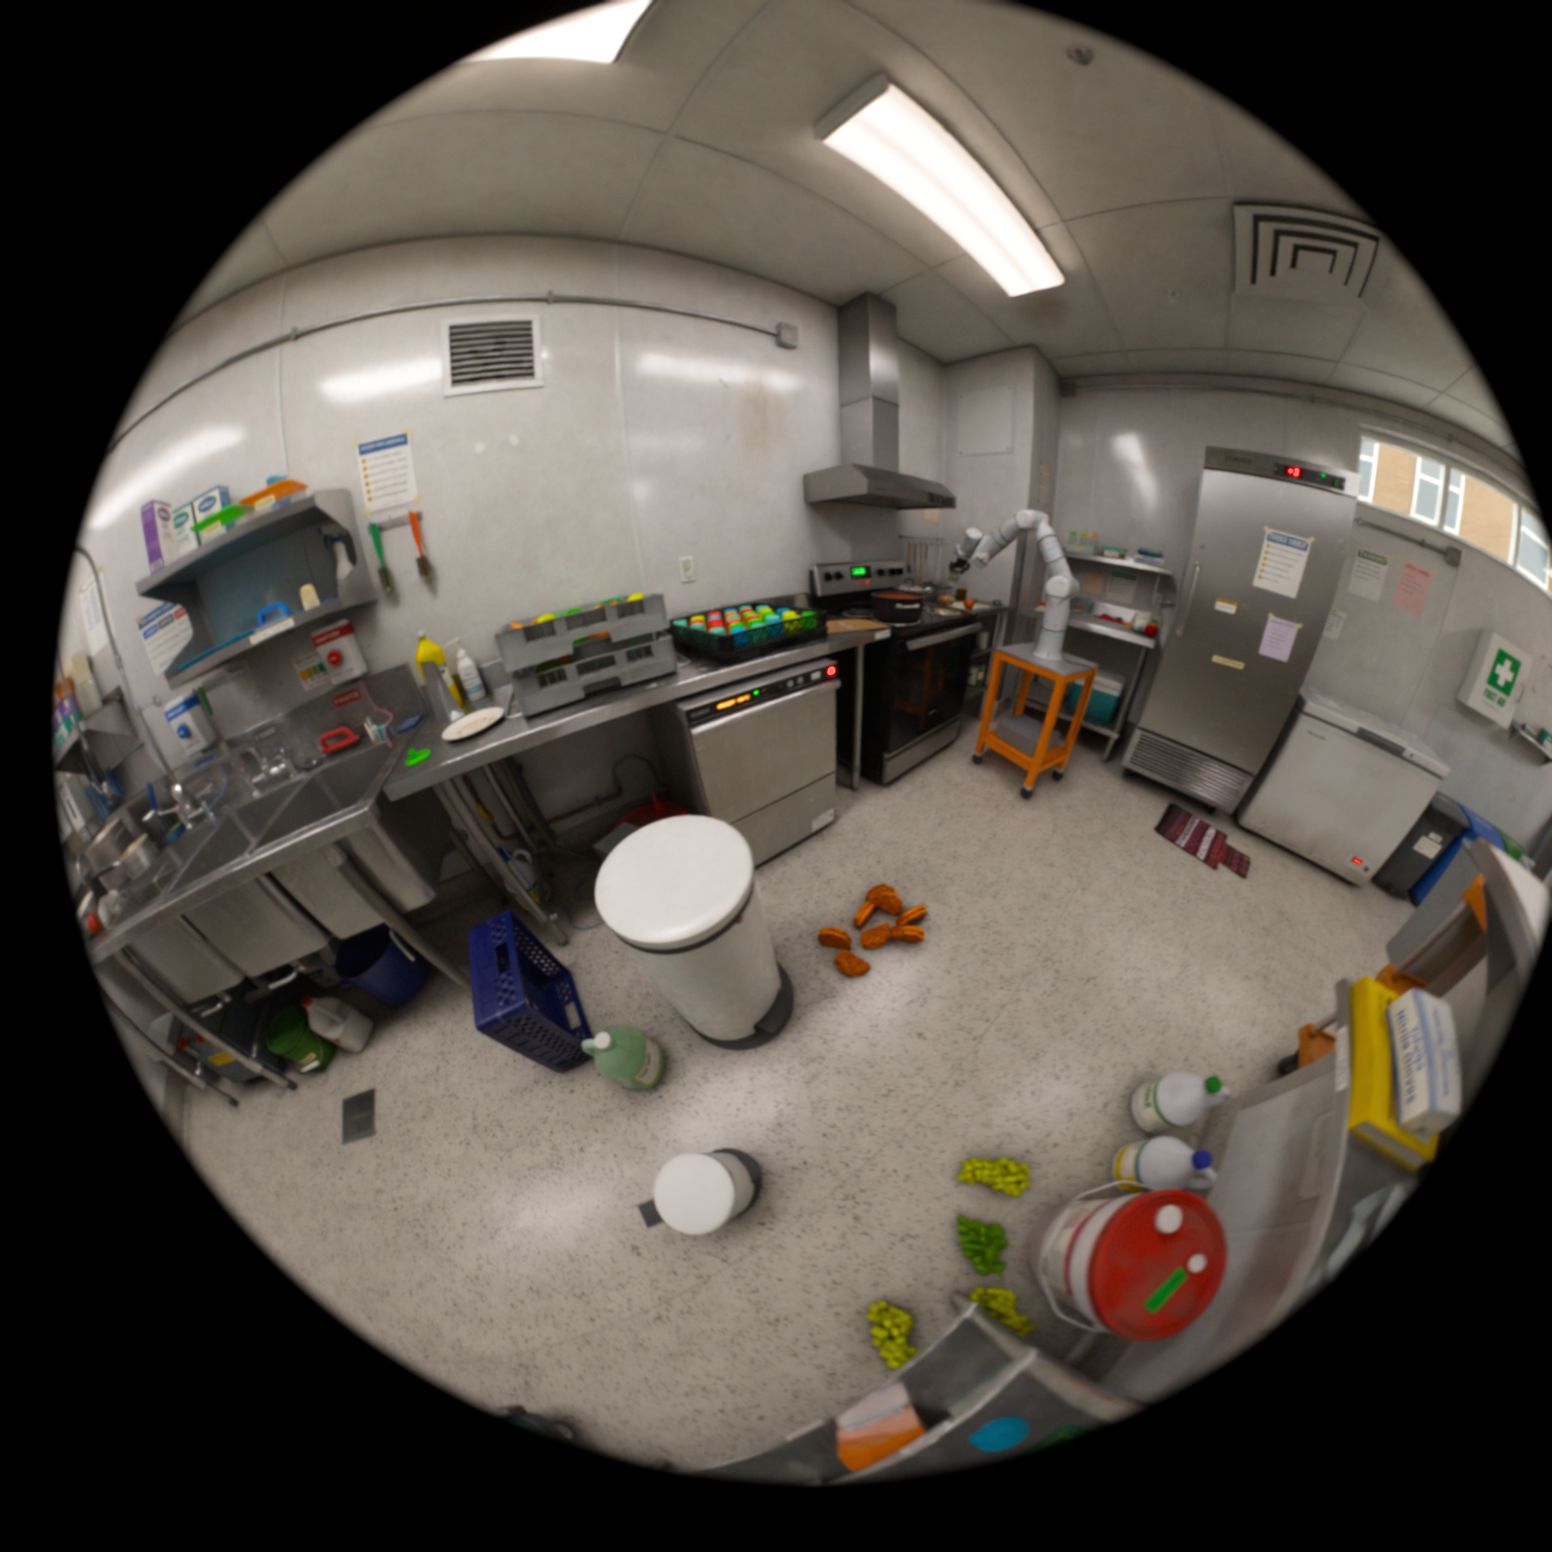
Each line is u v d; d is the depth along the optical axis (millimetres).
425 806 821
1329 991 509
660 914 594
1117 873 1313
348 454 494
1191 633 1307
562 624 824
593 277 671
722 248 771
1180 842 1377
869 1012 972
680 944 568
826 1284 326
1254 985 696
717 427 1250
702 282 882
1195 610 1256
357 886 504
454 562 877
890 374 1370
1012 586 2168
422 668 824
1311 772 979
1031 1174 491
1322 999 505
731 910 621
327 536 523
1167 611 1805
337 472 492
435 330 478
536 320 656
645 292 801
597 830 1622
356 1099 406
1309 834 1006
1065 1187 436
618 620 924
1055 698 1524
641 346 915
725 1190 412
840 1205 498
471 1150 456
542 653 810
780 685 1178
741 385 1213
